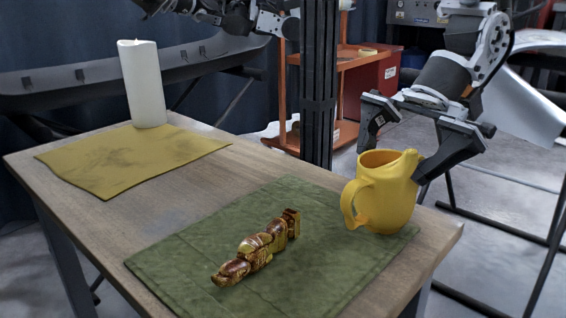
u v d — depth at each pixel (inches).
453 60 17.05
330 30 32.63
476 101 18.96
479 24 16.79
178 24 75.35
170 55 68.42
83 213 20.78
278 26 35.82
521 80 38.60
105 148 28.57
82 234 19.07
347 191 16.63
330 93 35.34
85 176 24.50
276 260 16.95
